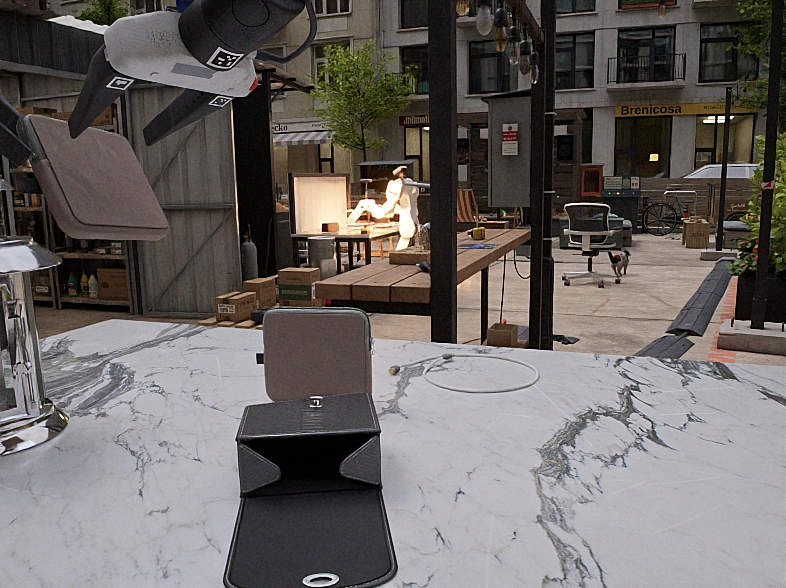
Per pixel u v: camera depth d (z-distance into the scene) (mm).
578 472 618
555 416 766
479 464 642
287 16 437
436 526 528
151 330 1262
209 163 5457
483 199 14472
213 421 772
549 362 991
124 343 1162
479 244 2306
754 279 4997
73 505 569
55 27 4841
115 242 5944
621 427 727
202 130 5432
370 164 14915
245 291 5355
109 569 472
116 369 997
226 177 5465
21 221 6958
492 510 551
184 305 5761
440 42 1329
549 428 730
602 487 587
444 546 498
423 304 1454
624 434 707
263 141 6074
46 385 920
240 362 1025
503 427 737
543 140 2819
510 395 845
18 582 454
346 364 803
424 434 721
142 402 843
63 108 6486
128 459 666
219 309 4939
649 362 978
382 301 1472
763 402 792
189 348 1118
